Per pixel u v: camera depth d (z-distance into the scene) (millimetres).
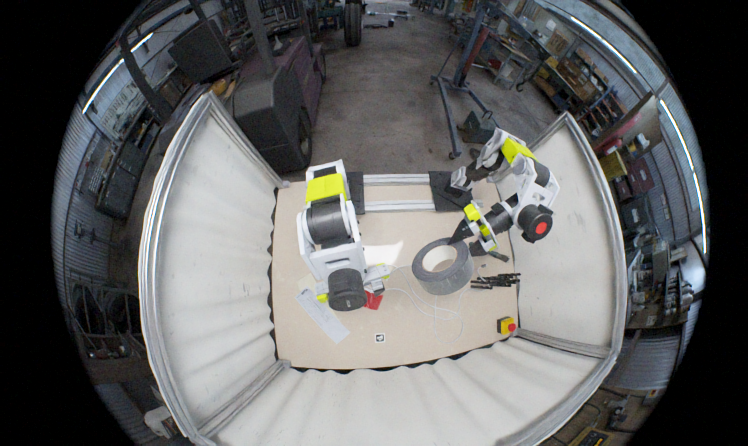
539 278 578
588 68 1675
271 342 563
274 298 633
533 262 613
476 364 515
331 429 259
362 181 735
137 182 1402
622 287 178
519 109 2300
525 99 2491
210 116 298
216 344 293
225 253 403
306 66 1157
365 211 728
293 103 993
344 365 580
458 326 648
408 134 1827
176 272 226
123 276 935
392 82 2123
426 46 2738
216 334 307
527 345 507
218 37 407
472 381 406
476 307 673
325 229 224
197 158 291
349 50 2446
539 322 533
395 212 766
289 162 1218
